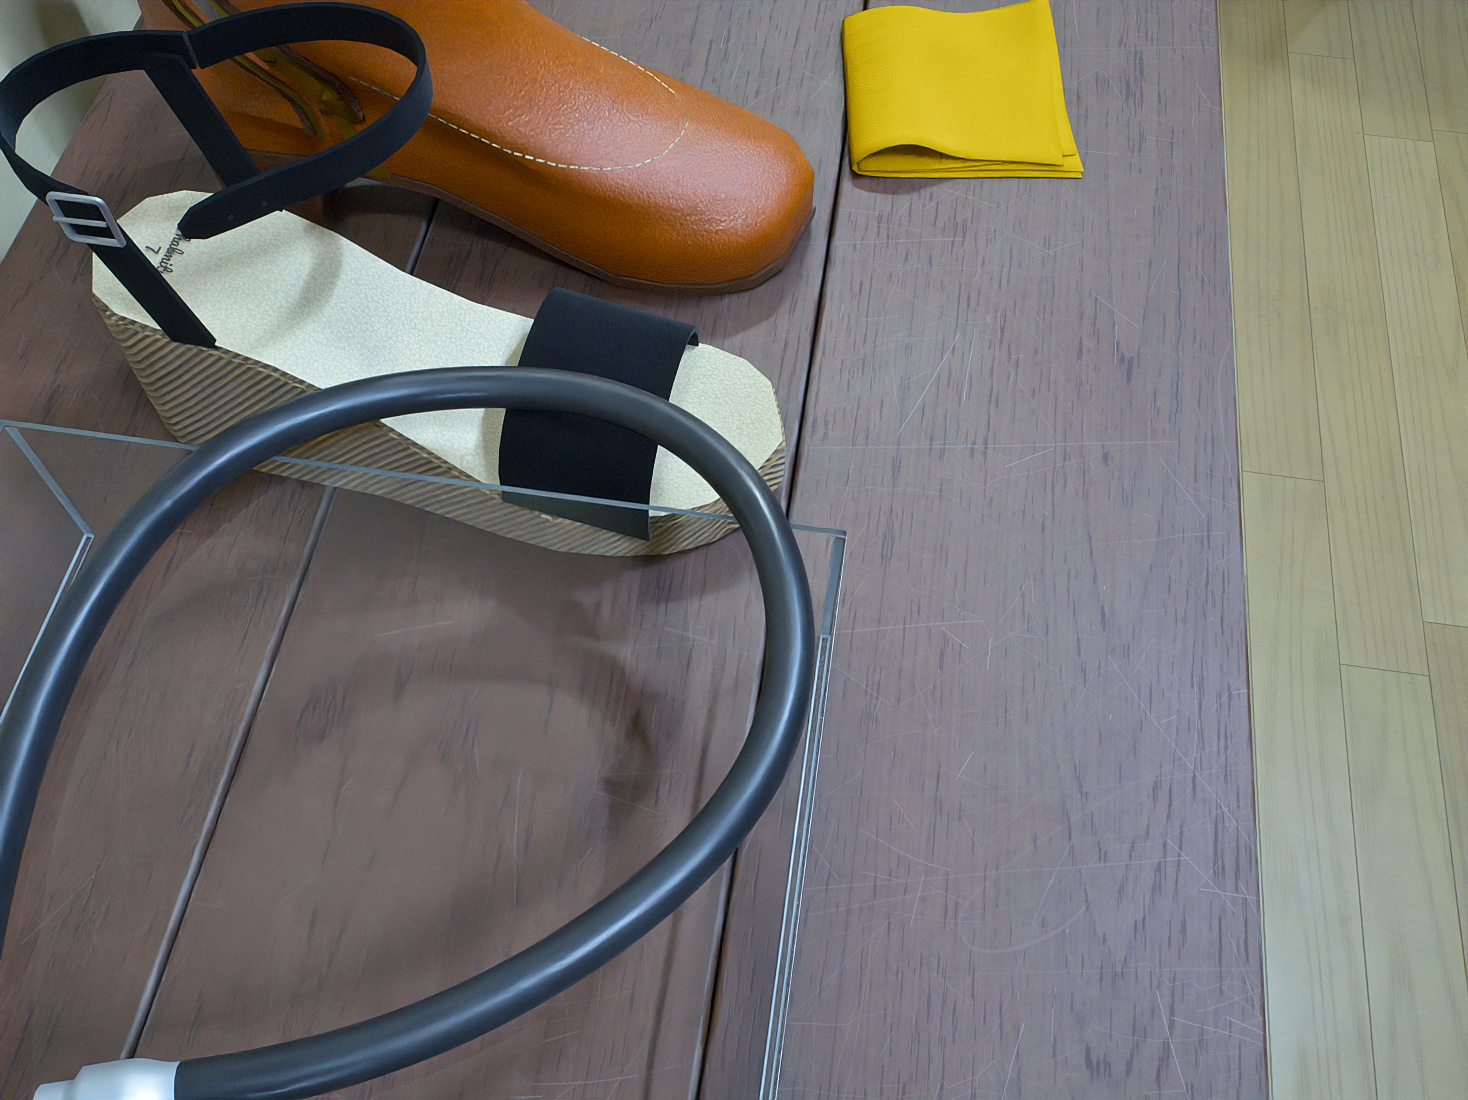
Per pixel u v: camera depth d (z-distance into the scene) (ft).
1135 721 1.529
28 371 1.756
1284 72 5.678
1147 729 1.525
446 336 1.606
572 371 1.465
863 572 1.622
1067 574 1.625
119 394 1.740
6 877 1.152
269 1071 1.062
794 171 1.802
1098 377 1.776
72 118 2.147
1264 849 3.975
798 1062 1.339
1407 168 5.402
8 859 1.159
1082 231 1.907
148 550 1.326
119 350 1.776
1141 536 1.653
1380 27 5.831
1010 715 1.531
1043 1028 1.359
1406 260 5.154
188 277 1.515
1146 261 1.880
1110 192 1.946
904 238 1.895
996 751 1.509
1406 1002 3.759
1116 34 2.119
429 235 1.886
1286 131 5.499
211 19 1.787
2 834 1.163
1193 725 1.528
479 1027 1.097
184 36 1.409
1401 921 3.873
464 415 1.578
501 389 1.450
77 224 1.346
